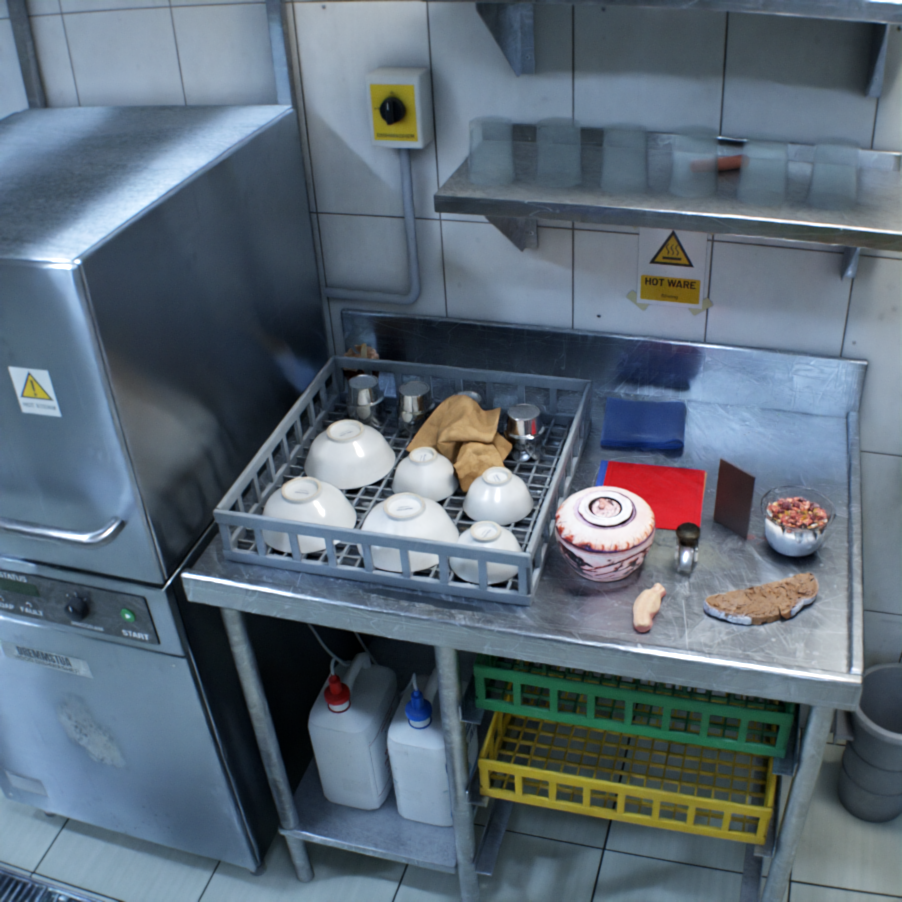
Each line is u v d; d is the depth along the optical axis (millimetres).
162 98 1897
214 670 1770
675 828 1721
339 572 1577
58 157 1647
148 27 1817
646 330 1931
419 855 1953
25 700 1894
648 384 1979
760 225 1464
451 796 1801
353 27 1730
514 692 1636
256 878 2135
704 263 1822
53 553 1604
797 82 1599
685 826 1711
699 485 1741
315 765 2138
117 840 2212
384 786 2038
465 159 1702
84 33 1853
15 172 1599
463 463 1708
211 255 1590
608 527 1509
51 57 1899
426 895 2098
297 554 1579
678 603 1517
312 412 1883
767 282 1813
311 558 1626
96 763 1955
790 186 1566
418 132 1749
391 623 1510
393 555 1569
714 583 1550
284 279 1851
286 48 1757
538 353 2002
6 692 1899
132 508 1491
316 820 2023
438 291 1997
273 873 2146
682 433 1860
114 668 1743
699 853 2159
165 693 1743
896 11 1244
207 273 1587
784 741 1549
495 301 1978
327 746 1943
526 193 1559
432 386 2042
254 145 1669
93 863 2160
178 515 1598
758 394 1929
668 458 1818
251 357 1770
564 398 1990
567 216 1534
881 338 1815
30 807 2282
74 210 1427
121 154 1632
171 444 1552
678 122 1689
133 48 1849
